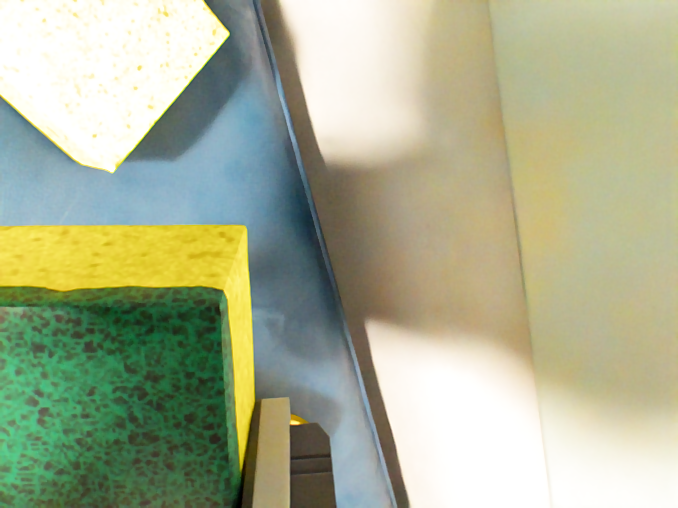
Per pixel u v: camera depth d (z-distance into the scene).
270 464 0.101
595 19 0.208
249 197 0.301
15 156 0.230
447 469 0.427
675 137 0.208
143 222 0.267
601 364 0.273
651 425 0.270
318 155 0.368
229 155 0.290
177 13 0.230
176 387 0.087
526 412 0.344
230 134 0.289
